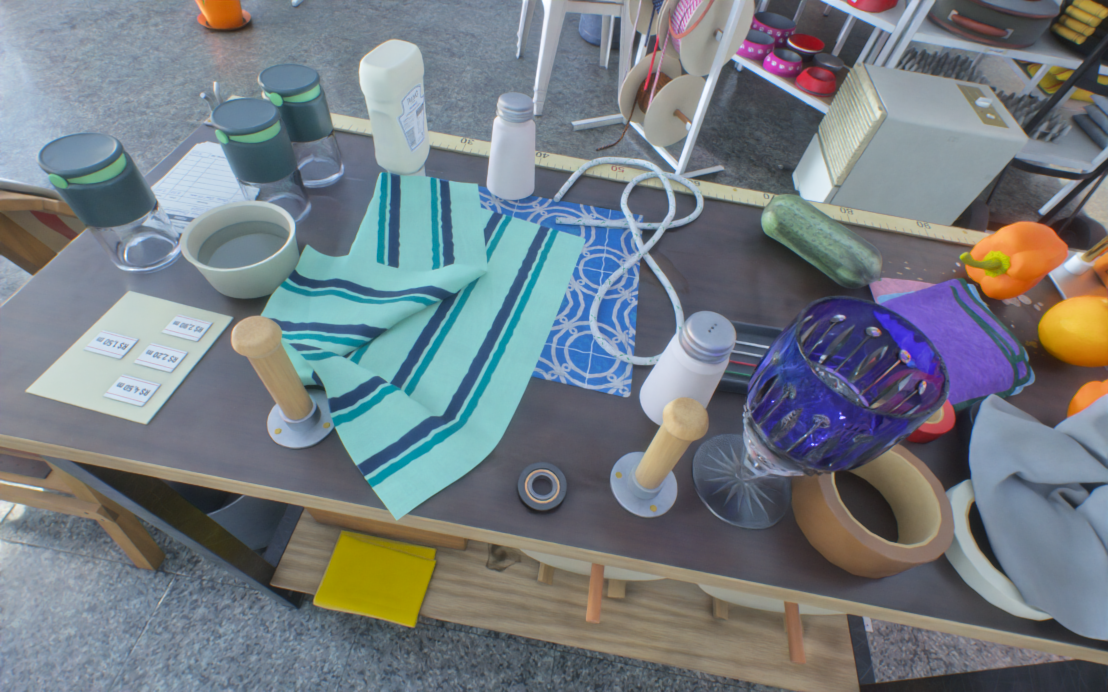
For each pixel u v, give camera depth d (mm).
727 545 388
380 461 398
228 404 416
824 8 3605
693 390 394
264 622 1060
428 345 467
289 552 961
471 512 383
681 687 1065
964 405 481
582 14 2835
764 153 2362
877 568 366
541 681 1046
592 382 463
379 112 507
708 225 619
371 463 396
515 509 388
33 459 940
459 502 387
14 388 406
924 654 1149
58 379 412
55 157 406
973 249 589
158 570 1097
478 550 997
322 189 587
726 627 959
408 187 586
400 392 413
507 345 477
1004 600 372
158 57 2336
